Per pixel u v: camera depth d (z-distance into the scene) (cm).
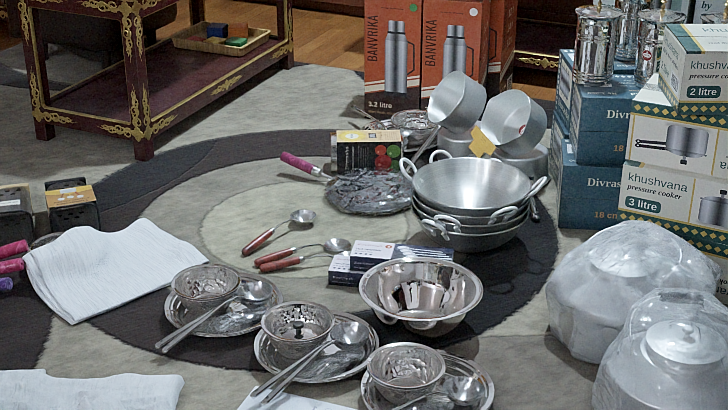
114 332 250.3
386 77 359.9
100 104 350.2
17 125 363.0
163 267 273.2
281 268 275.4
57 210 305.0
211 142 350.0
